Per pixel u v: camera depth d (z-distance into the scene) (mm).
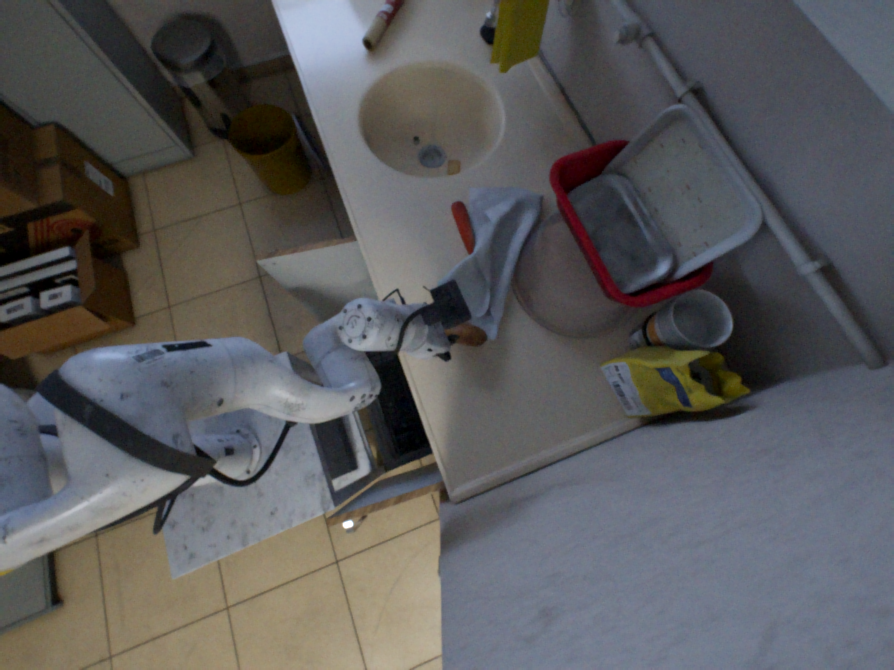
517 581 324
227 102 1918
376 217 966
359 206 975
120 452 289
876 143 480
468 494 752
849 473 286
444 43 1134
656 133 725
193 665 1424
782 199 607
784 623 177
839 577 191
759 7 547
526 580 319
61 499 274
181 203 1983
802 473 315
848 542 213
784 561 218
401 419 1427
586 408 836
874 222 509
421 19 1161
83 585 1495
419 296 907
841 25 282
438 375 854
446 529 590
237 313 1815
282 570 1514
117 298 1738
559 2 935
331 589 1497
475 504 685
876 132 476
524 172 1008
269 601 1484
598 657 201
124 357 323
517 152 1026
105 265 1742
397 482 1136
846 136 505
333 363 513
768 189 622
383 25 1109
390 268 927
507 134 1042
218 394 375
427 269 927
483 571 373
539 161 1018
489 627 271
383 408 1422
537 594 290
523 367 860
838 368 615
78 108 1647
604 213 804
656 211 755
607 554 309
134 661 1426
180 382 345
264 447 839
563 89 1039
